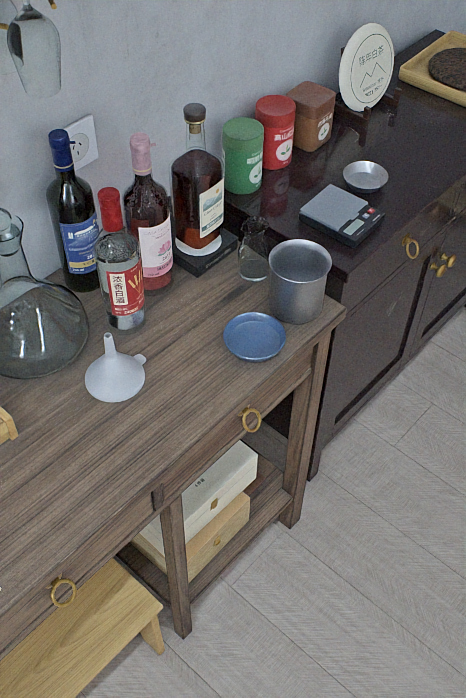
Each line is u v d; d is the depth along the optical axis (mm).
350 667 1686
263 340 1268
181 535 1357
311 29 1591
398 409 2147
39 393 1195
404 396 2177
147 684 1656
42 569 1007
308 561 1847
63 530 1043
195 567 1618
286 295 1248
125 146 1349
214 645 1713
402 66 1796
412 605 1780
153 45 1270
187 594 1564
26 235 1280
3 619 975
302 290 1231
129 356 1223
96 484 1091
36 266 1339
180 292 1344
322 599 1786
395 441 2077
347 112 1694
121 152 1349
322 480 1994
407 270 1695
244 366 1237
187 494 1553
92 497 1077
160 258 1274
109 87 1245
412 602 1784
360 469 2017
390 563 1847
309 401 1488
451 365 2255
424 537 1893
